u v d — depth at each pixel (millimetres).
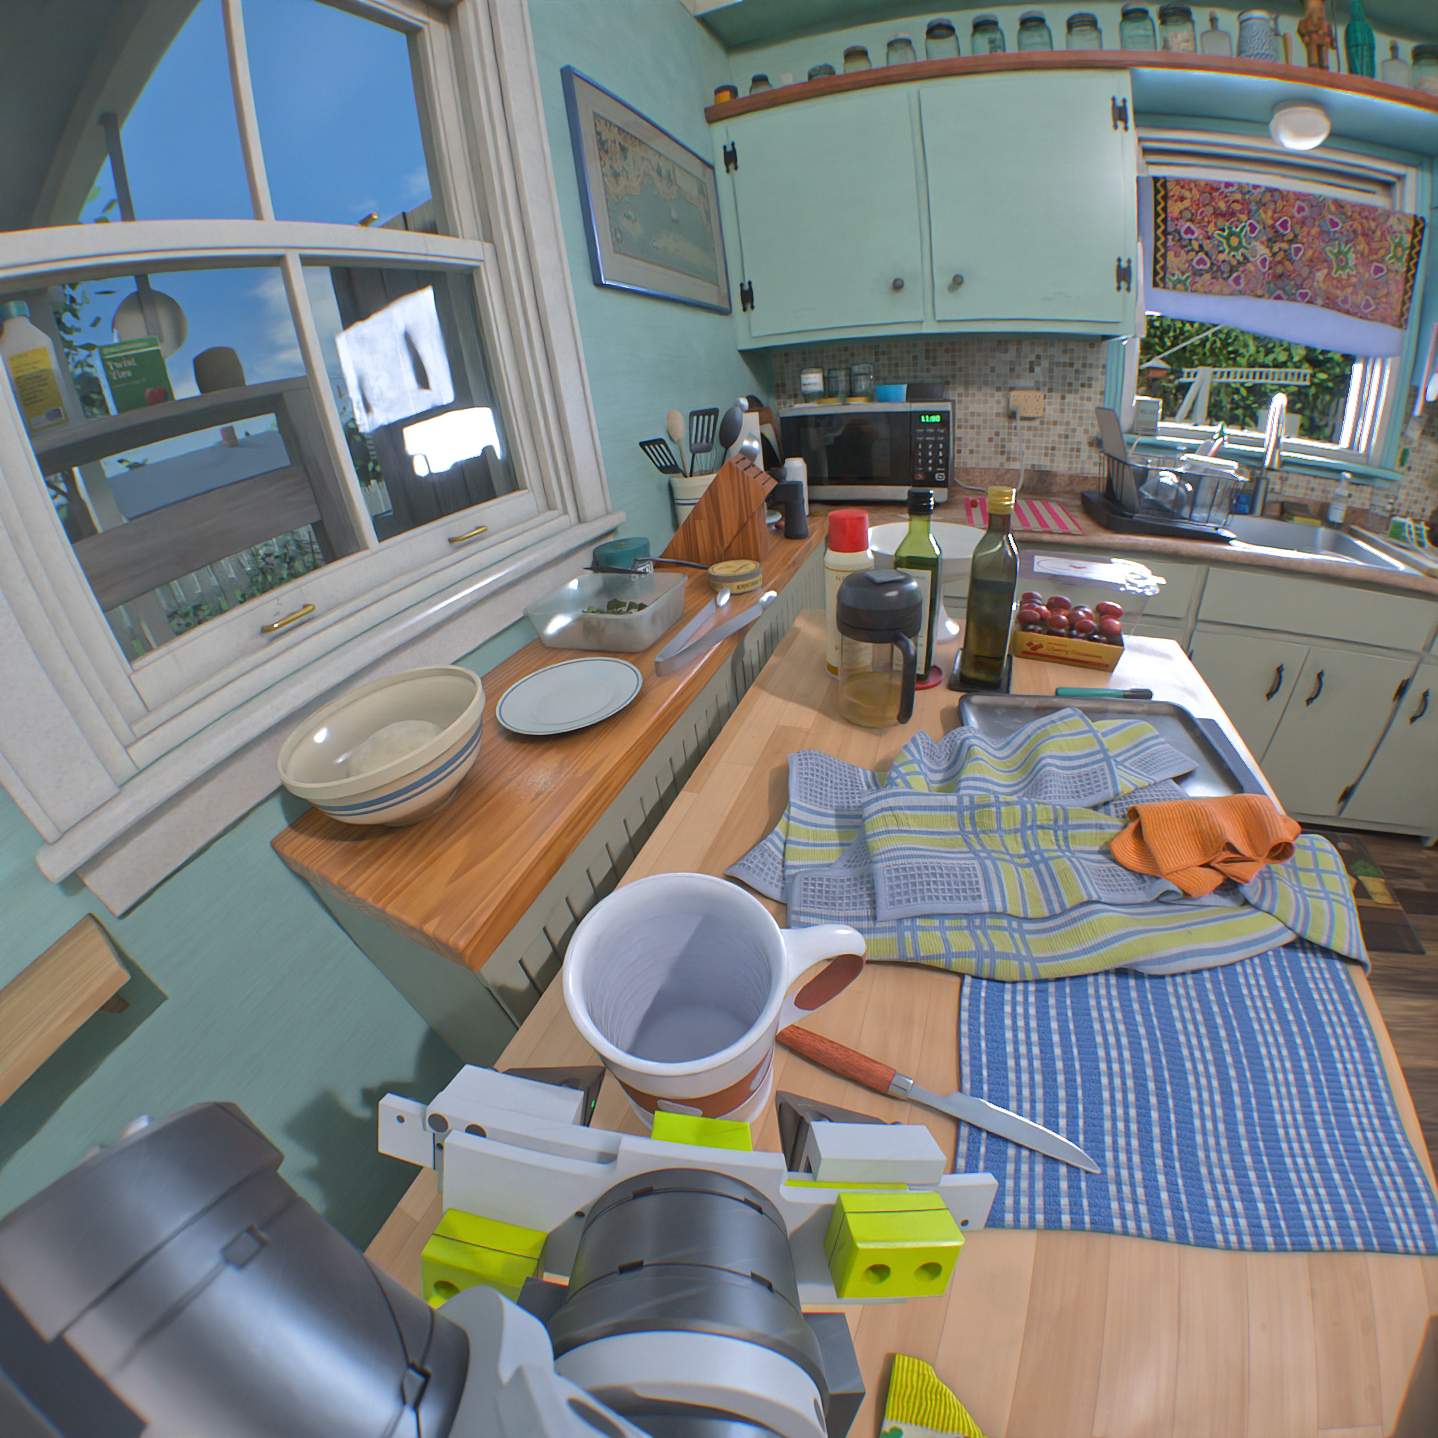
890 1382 157
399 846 503
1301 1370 97
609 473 1069
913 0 923
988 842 410
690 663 764
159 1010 404
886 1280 97
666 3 869
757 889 442
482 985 470
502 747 638
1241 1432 88
